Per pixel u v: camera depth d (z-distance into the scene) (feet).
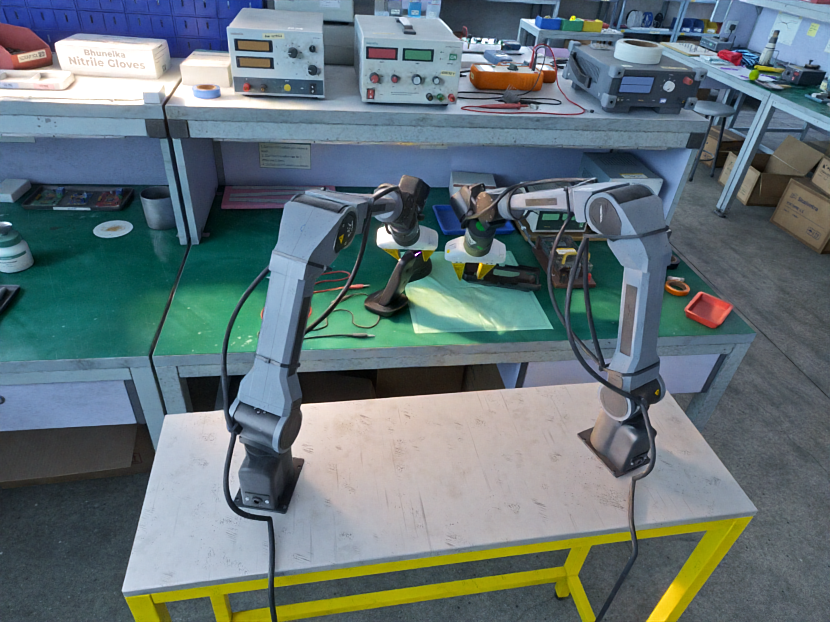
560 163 5.825
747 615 5.035
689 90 4.434
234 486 2.670
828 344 8.480
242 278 4.172
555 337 3.865
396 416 3.107
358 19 4.453
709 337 4.032
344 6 4.905
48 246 4.334
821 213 10.782
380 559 2.443
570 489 2.796
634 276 2.512
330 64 5.183
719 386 4.381
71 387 3.505
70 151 5.061
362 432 2.996
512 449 2.976
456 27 22.472
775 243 11.117
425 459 2.881
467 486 2.766
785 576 5.368
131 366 3.446
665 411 3.294
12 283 3.917
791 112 10.115
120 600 4.748
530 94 4.775
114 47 4.174
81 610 4.664
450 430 3.053
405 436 2.995
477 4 22.084
